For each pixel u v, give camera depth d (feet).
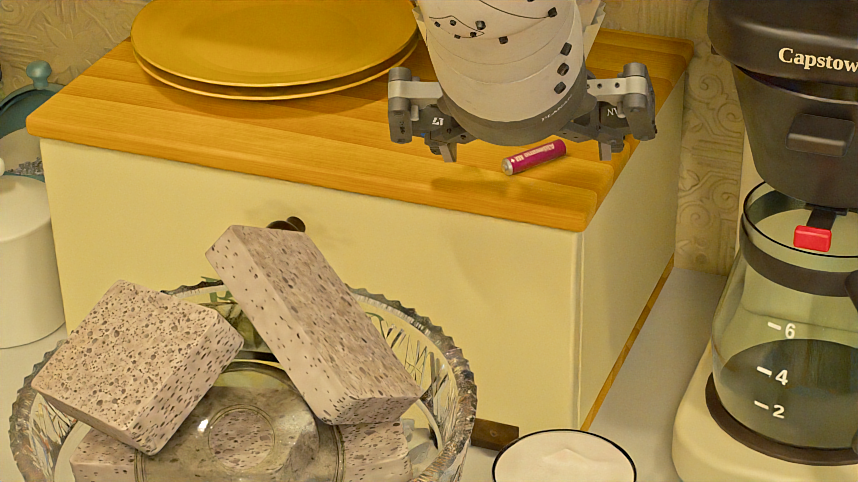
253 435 2.878
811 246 3.275
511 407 3.707
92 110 3.814
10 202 4.109
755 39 3.133
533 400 3.677
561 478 3.100
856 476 3.506
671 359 4.094
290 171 3.605
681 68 3.973
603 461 3.134
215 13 4.086
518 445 3.187
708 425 3.655
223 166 3.661
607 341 3.844
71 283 3.994
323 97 3.845
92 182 3.828
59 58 4.830
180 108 3.814
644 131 3.242
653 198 4.027
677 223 4.376
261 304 2.860
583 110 3.146
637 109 3.119
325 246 3.679
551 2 2.386
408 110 3.165
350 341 2.912
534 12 2.385
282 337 2.836
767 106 3.239
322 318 2.899
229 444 2.865
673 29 4.131
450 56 2.735
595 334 3.730
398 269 3.641
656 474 3.739
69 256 3.956
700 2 4.074
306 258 3.022
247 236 2.921
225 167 3.661
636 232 3.925
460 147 3.639
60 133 3.777
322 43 3.943
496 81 2.772
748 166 3.816
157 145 3.698
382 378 2.899
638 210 3.906
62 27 4.775
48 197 3.896
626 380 4.027
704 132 4.230
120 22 4.698
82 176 3.830
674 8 4.105
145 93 3.879
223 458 2.835
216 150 3.655
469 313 3.630
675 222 4.300
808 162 3.260
